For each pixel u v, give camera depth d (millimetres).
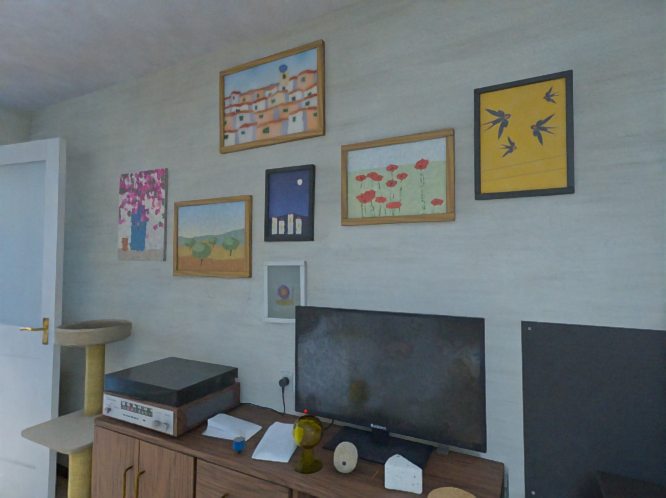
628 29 1166
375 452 1307
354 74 1589
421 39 1462
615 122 1172
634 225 1142
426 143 1418
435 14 1440
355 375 1409
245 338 1807
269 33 1803
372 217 1502
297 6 1618
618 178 1164
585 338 1185
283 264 1691
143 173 2158
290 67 1716
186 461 1366
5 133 2658
